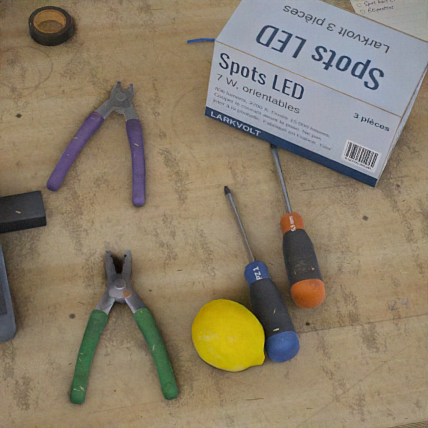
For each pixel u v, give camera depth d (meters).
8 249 1.009
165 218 1.044
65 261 1.006
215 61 1.045
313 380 0.954
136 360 0.952
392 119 0.996
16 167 1.066
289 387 0.948
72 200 1.047
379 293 1.012
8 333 0.934
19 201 1.018
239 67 1.036
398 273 1.027
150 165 1.080
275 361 0.951
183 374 0.947
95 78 1.143
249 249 1.015
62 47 1.165
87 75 1.144
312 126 1.053
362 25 1.056
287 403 0.939
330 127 1.043
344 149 1.058
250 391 0.943
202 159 1.090
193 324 0.930
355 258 1.034
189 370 0.950
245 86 1.053
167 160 1.085
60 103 1.118
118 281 0.982
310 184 1.082
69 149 1.067
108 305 0.969
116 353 0.954
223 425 0.922
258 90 1.049
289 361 0.963
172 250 1.023
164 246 1.024
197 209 1.053
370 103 0.995
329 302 1.002
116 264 1.009
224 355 0.913
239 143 1.106
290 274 0.986
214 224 1.044
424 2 1.251
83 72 1.146
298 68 1.012
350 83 1.008
